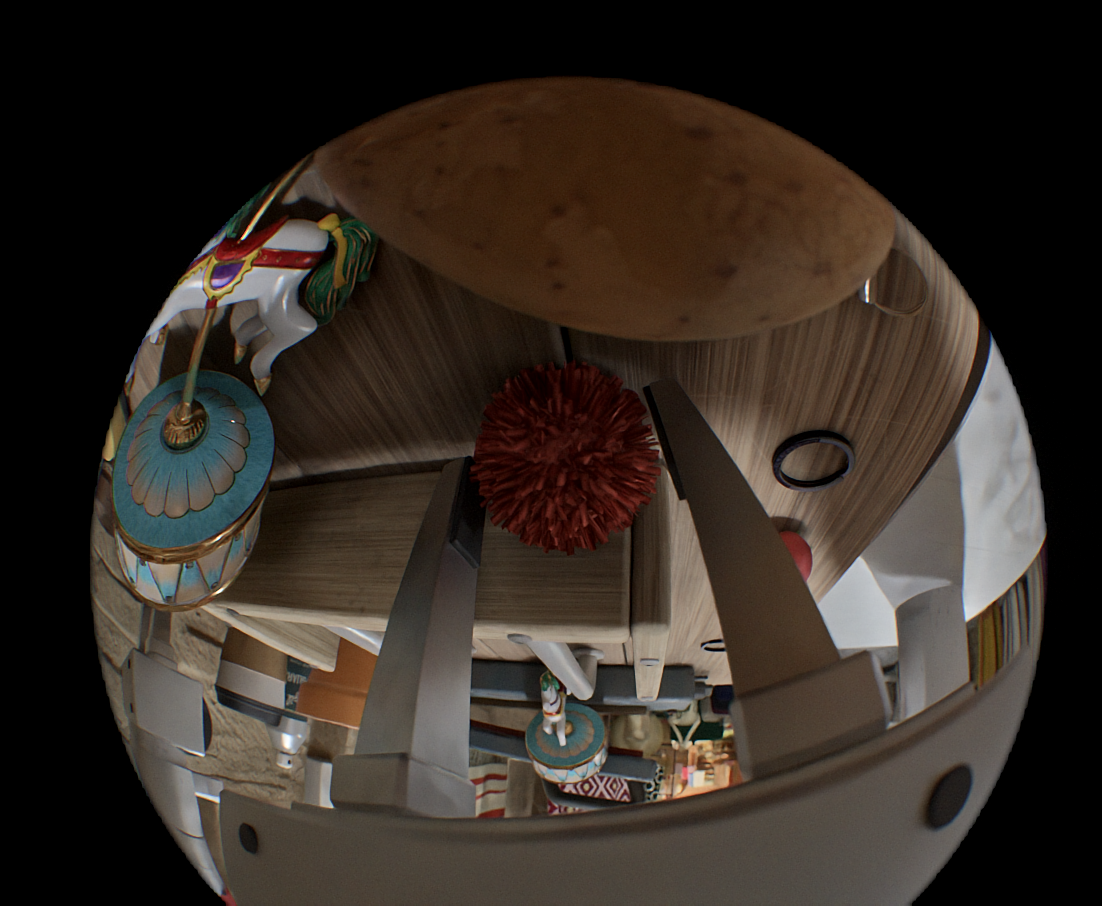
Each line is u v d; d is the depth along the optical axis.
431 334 0.107
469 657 0.103
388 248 0.079
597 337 0.107
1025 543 0.198
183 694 0.160
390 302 0.095
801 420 0.124
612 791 1.024
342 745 0.574
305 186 0.050
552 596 0.137
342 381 0.121
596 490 0.105
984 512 0.187
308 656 0.263
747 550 0.071
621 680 0.431
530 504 0.106
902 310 0.070
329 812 0.070
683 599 0.269
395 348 0.111
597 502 0.104
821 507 0.166
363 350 0.110
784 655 0.058
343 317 0.098
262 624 0.220
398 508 0.159
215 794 0.197
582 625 0.133
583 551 0.141
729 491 0.080
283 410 0.131
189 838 0.118
